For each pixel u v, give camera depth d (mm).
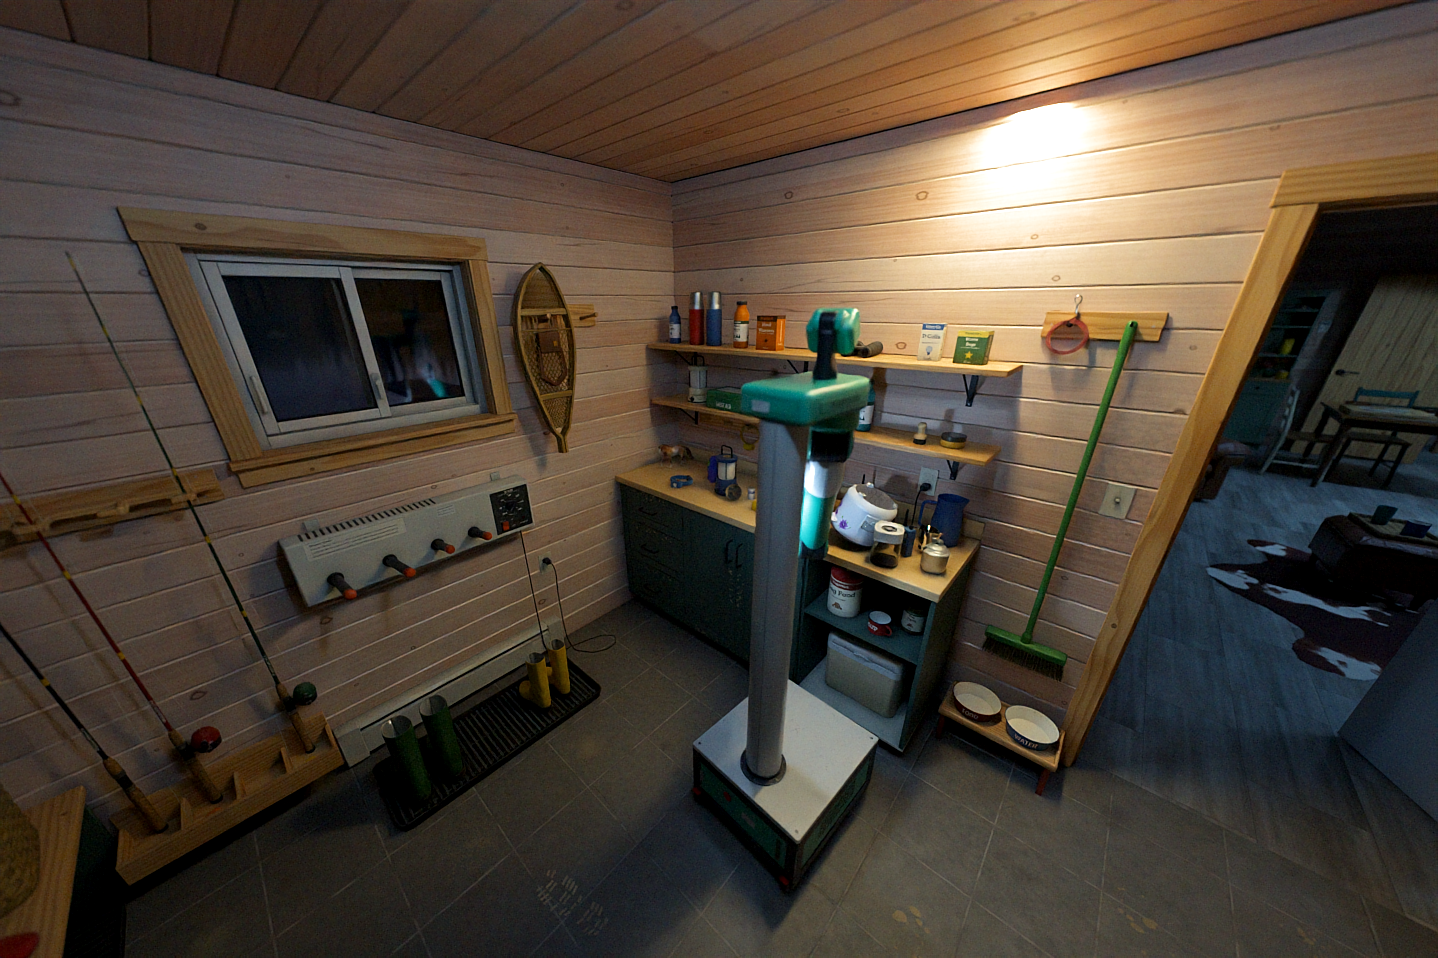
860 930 1399
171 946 1378
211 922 1431
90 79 1096
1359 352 5107
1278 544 3550
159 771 1507
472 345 1932
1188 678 2314
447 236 1695
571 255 2079
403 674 2013
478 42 1084
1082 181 1372
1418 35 975
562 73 1234
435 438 1847
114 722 1403
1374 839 1621
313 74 1227
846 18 1005
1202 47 1135
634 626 2723
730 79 1276
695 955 1349
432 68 1202
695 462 2777
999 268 1565
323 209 1448
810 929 1403
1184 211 1258
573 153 1893
